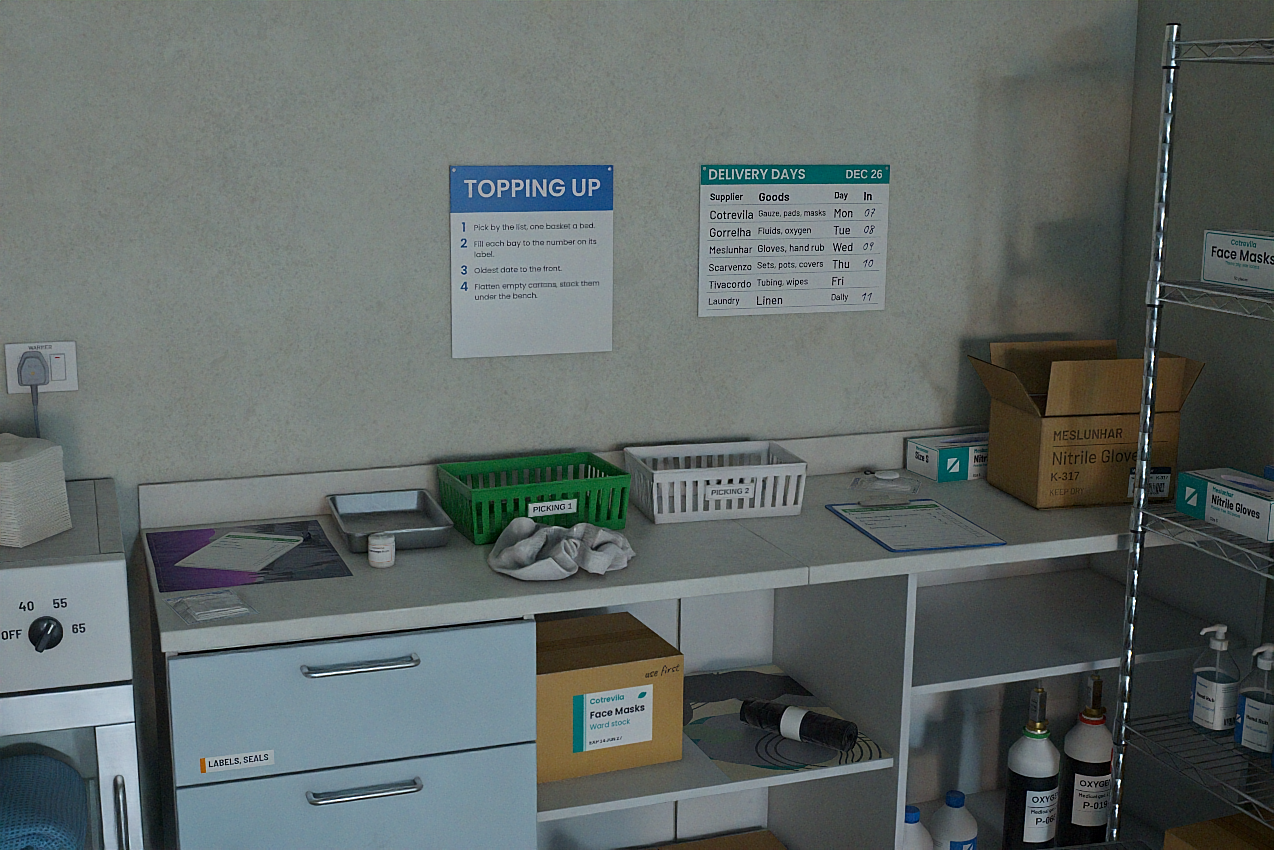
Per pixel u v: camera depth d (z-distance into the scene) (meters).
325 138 2.747
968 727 3.464
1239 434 3.075
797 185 3.077
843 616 2.931
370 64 2.750
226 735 2.298
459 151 2.835
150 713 2.829
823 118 3.077
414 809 2.426
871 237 3.156
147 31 2.609
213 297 2.731
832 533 2.763
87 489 2.616
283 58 2.696
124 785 2.246
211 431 2.773
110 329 2.679
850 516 2.862
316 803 2.328
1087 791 3.091
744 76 3.002
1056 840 3.273
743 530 2.778
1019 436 2.985
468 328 2.896
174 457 2.759
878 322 3.207
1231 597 3.057
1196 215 3.156
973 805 3.440
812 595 3.052
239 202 2.716
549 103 2.877
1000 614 3.165
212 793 2.307
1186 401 3.219
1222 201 3.080
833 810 3.017
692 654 3.183
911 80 3.130
